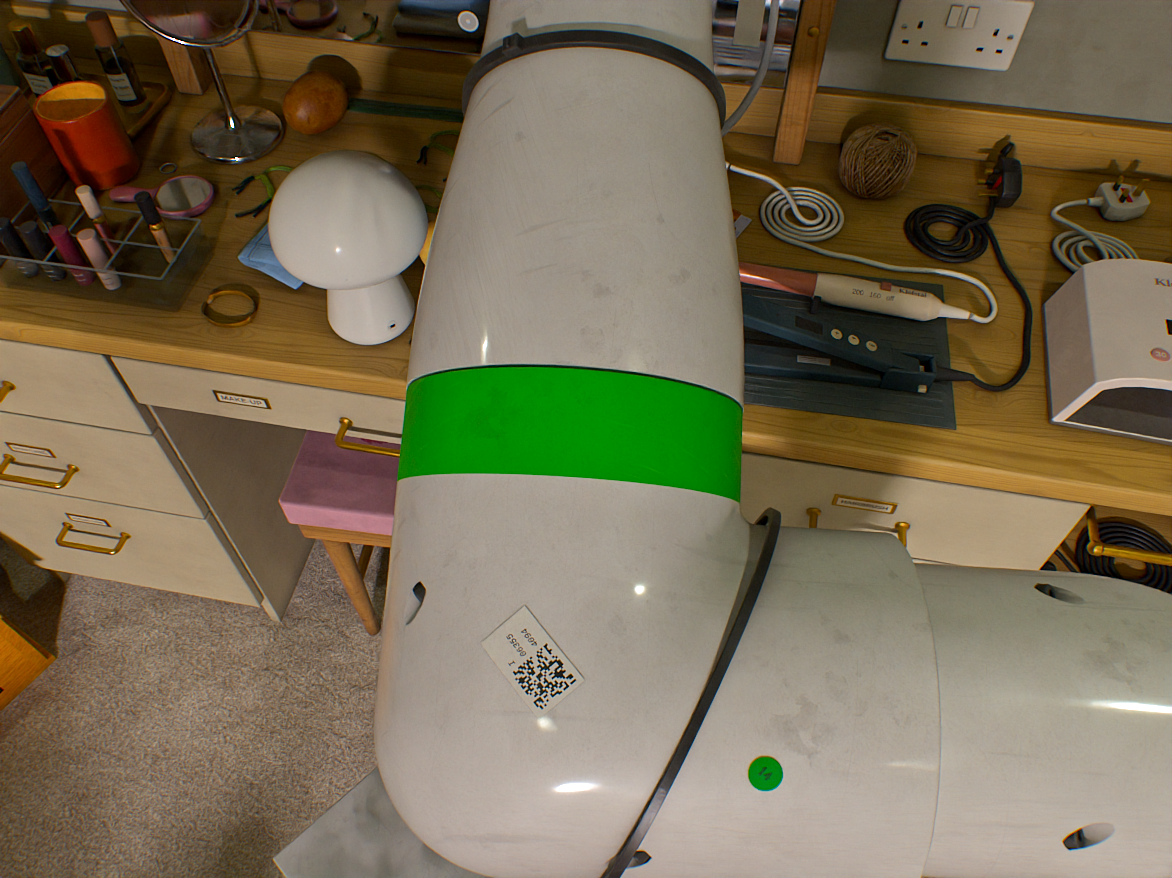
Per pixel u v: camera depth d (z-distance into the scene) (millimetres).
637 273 292
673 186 306
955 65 1111
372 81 1268
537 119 308
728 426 310
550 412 281
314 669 1578
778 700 265
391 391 984
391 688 294
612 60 313
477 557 278
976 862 283
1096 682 275
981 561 1037
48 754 1491
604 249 291
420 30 1142
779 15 1043
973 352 995
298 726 1519
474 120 329
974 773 271
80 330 1011
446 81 1246
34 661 1548
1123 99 1114
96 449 1215
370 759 1487
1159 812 269
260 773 1474
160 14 1071
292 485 1250
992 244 1092
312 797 1452
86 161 1114
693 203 310
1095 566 1236
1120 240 1093
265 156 1194
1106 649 281
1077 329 944
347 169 862
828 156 1197
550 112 307
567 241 291
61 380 1097
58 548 1505
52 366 1076
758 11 1044
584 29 317
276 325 1016
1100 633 285
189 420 1233
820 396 955
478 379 290
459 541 282
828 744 263
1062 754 270
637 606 274
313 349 995
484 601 275
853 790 262
